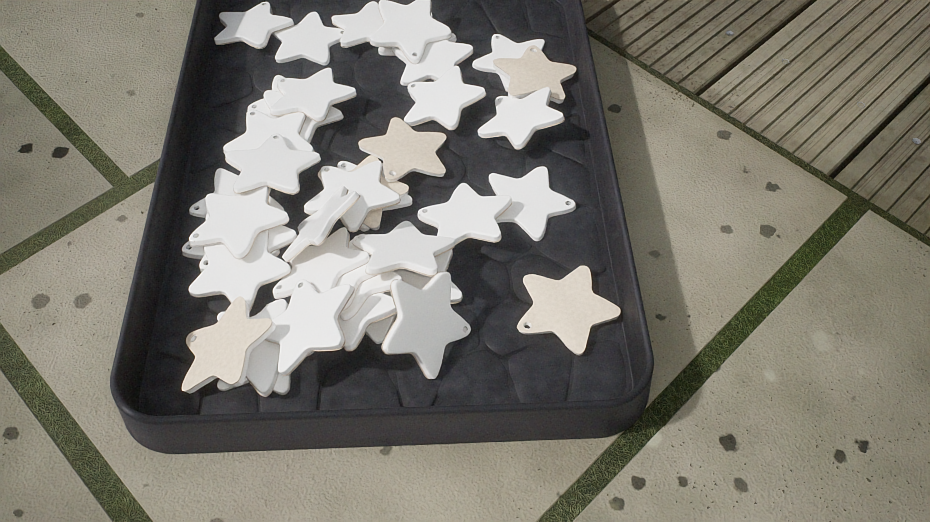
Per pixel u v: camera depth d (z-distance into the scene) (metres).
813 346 0.622
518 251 0.666
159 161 0.727
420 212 0.681
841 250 0.675
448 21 0.834
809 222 0.691
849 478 0.561
